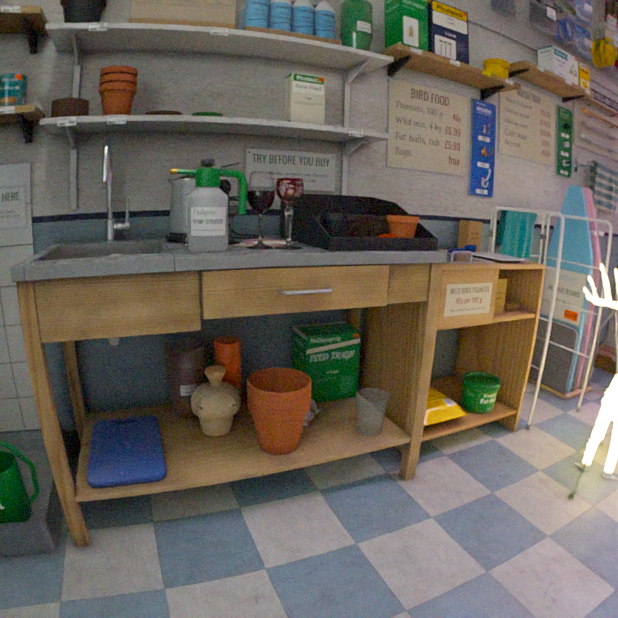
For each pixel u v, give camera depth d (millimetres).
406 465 1540
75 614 868
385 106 1750
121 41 1206
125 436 1381
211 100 1478
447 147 1915
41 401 978
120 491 1133
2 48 1124
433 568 1115
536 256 2255
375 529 1298
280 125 1382
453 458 1700
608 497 1338
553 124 2167
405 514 1367
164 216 1529
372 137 1546
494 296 1597
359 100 1698
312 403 1594
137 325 1040
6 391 1429
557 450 1708
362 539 1252
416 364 1454
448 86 1843
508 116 2017
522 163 2142
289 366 1893
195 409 1429
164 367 1675
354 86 1673
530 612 905
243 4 1407
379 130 1769
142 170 1454
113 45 1233
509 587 1005
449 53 1608
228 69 1467
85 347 1530
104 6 1139
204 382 1595
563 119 2189
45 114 1257
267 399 1294
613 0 1979
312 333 1709
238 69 1481
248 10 1279
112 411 1599
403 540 1242
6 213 1284
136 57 1326
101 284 980
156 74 1373
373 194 1837
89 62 1265
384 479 1569
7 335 1388
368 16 1418
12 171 1258
